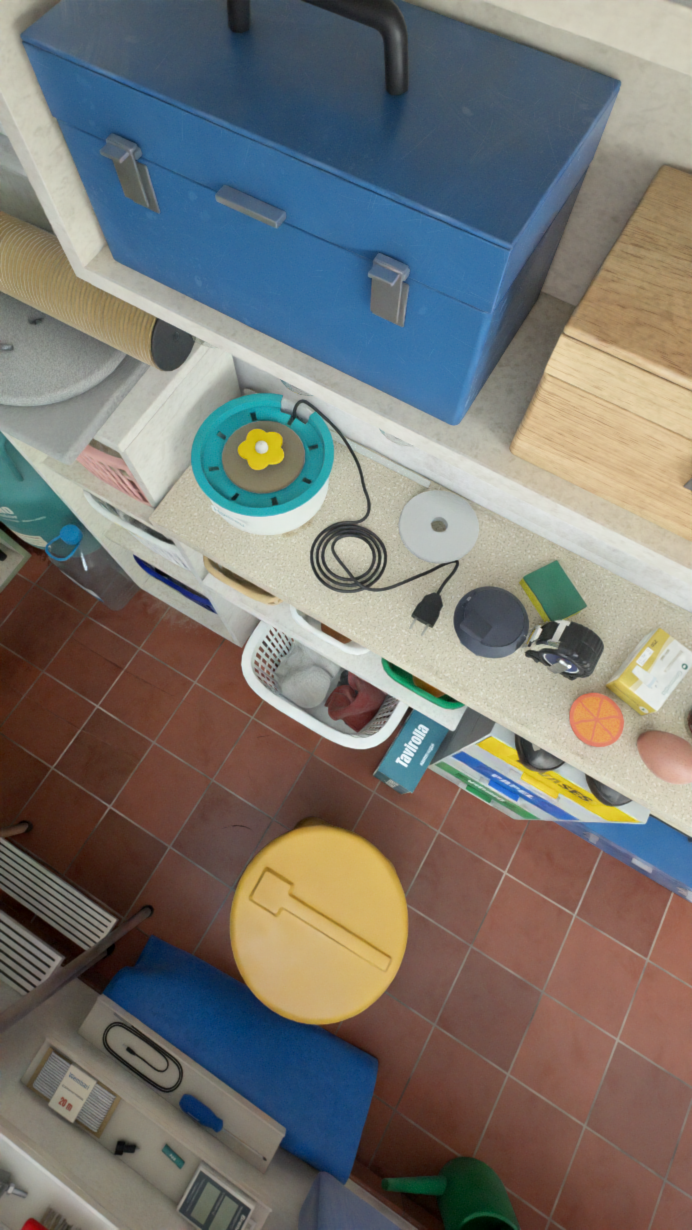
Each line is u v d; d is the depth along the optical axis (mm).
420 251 369
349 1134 1232
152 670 1742
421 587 866
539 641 781
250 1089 1237
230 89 375
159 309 541
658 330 360
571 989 1488
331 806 1624
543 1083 1425
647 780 781
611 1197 1357
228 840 1595
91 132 431
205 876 1566
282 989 1139
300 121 366
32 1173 773
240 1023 1322
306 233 405
